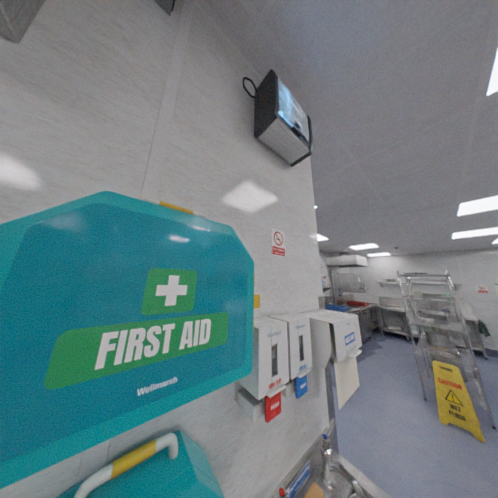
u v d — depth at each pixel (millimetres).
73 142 294
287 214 724
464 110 915
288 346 438
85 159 301
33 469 210
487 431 1708
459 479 1272
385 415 1871
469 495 1176
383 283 5469
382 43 673
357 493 439
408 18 607
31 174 254
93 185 302
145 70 410
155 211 280
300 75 786
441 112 931
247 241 533
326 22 624
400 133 1068
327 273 5043
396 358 3342
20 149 252
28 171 253
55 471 220
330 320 520
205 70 551
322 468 512
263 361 366
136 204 255
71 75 310
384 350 3729
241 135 613
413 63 730
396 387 2391
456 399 1785
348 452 1446
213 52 595
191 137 464
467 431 1699
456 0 566
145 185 358
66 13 323
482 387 1837
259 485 406
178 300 252
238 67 683
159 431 299
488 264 3953
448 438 1613
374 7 586
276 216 666
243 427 407
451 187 1626
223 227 353
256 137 650
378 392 2266
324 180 1585
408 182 1571
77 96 310
